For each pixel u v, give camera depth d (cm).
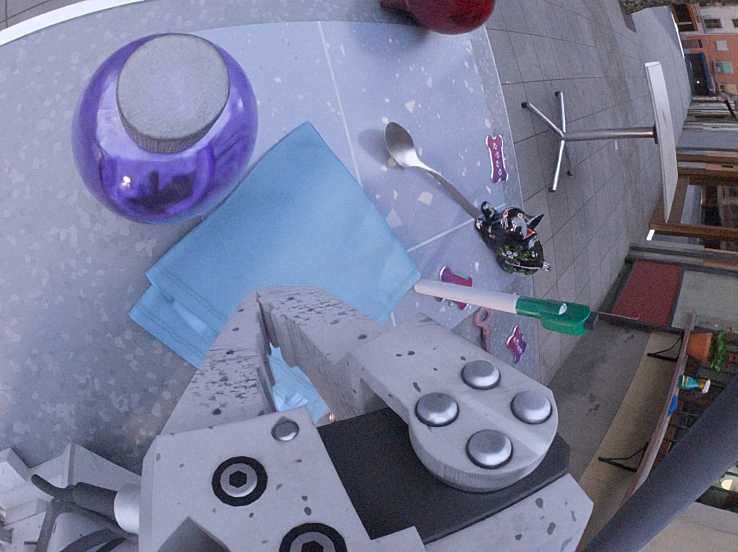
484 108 33.1
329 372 7.8
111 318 16.7
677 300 227.2
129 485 5.3
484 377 5.2
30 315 13.6
